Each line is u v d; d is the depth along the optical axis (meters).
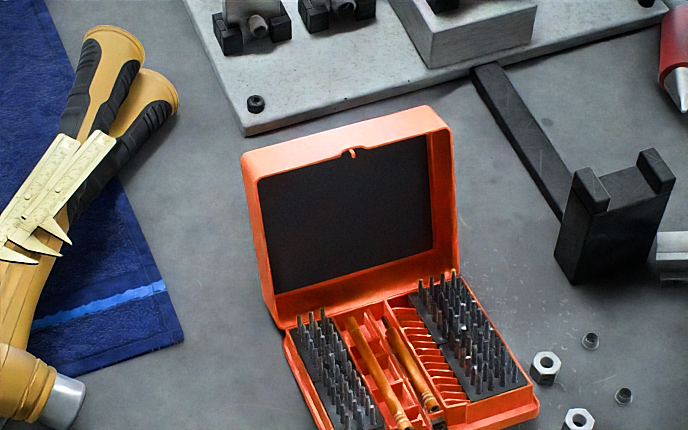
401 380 0.760
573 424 0.765
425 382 0.753
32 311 0.760
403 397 0.767
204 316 0.829
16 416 0.726
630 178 0.804
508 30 0.952
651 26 1.007
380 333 0.790
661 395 0.795
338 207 0.811
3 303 0.750
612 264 0.842
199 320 0.827
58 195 0.794
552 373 0.787
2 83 0.955
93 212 0.878
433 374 0.762
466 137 0.931
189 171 0.908
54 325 0.819
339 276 0.841
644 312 0.834
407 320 0.801
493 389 0.746
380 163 0.804
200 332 0.821
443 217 0.832
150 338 0.814
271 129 0.931
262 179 0.781
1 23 0.998
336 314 0.803
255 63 0.957
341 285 0.841
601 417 0.784
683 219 0.884
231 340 0.818
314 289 0.841
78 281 0.841
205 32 0.978
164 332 0.817
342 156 0.792
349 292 0.834
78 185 0.801
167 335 0.815
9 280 0.761
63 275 0.844
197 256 0.860
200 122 0.938
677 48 0.940
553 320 0.829
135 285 0.840
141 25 1.003
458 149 0.923
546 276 0.852
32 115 0.935
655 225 0.823
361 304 0.821
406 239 0.844
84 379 0.798
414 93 0.958
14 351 0.728
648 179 0.799
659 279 0.851
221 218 0.881
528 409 0.753
